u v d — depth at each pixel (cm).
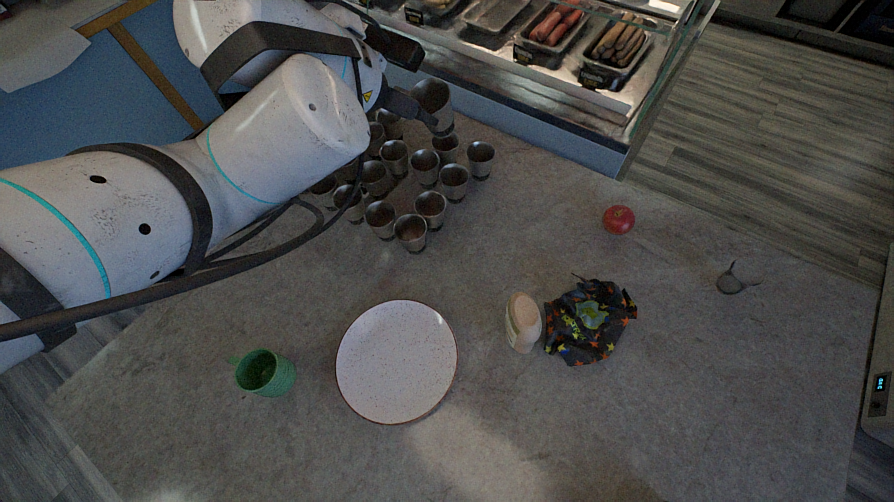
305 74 31.2
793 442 70.6
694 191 202.0
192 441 75.4
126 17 160.3
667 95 147.4
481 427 74.3
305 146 32.0
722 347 79.8
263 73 33.1
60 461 150.8
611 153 106.8
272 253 18.7
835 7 238.9
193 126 203.3
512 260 92.4
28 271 18.9
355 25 43.1
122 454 74.9
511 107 115.8
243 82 33.9
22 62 133.5
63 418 78.8
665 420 73.4
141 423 77.6
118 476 73.0
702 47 262.6
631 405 75.0
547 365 79.6
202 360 83.6
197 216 28.4
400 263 93.4
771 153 212.6
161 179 27.0
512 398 76.7
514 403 76.2
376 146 104.4
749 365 77.7
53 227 20.7
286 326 86.6
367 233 98.3
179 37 31.8
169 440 75.7
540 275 90.0
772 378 76.3
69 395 81.1
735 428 72.1
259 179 34.4
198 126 205.5
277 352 83.7
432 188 104.4
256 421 76.7
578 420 74.1
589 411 74.8
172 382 81.5
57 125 158.7
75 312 12.7
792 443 70.5
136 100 177.4
